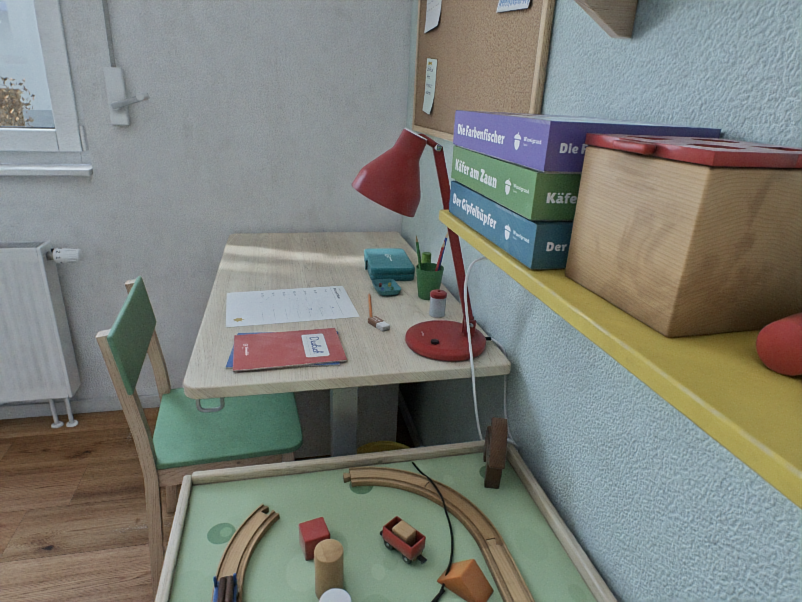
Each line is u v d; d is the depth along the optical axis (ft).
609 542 2.475
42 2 5.026
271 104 5.633
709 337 1.309
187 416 4.223
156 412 6.486
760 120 1.608
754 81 1.622
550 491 3.025
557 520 2.763
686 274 1.227
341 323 3.788
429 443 5.602
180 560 2.507
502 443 2.902
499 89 3.398
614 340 1.284
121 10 5.013
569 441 2.799
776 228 1.247
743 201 1.190
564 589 2.455
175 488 4.890
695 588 1.947
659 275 1.302
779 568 1.601
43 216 5.522
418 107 5.344
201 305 6.275
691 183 1.188
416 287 4.574
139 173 5.584
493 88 3.491
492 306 3.762
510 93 3.241
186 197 5.784
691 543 1.960
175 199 5.765
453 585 2.398
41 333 5.583
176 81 5.345
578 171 1.668
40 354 5.651
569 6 2.623
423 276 4.198
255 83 5.521
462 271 3.358
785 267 1.304
